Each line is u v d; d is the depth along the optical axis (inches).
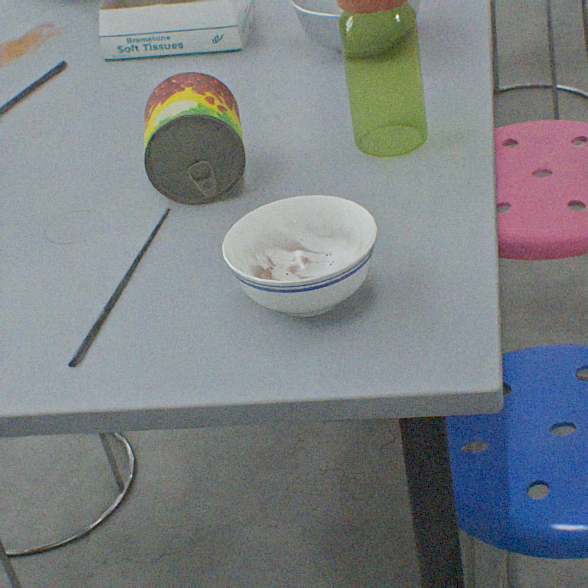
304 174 55.89
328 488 84.34
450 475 49.38
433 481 48.94
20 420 46.50
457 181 53.82
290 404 44.99
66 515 85.80
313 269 49.83
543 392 60.44
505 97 119.12
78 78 65.82
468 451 62.89
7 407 46.72
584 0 110.81
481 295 47.83
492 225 51.10
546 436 58.23
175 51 65.90
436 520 49.94
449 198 52.95
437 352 45.73
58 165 59.41
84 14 71.65
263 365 46.51
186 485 86.38
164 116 53.67
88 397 46.51
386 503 82.62
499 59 124.73
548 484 56.00
